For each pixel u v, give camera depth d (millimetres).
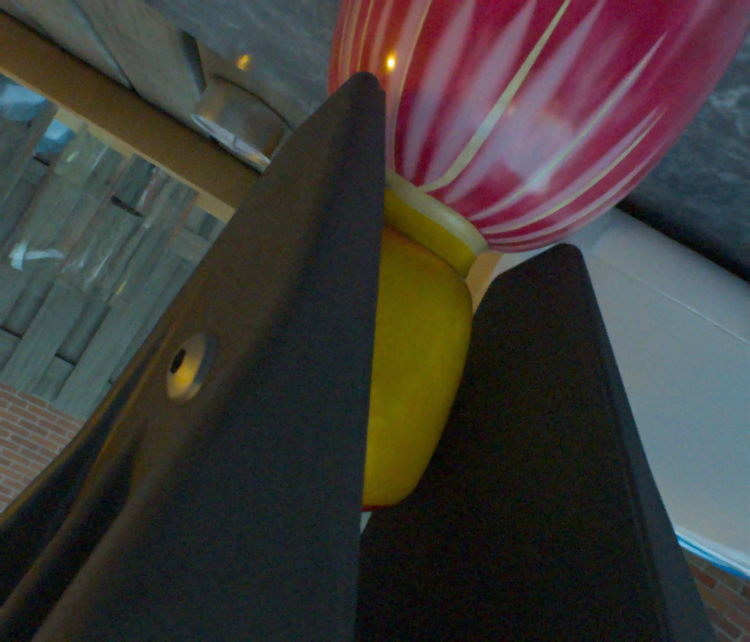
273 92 200
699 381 103
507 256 102
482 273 109
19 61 361
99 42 301
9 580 54
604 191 60
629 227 107
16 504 53
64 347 2459
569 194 58
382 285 56
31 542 54
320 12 115
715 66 58
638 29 50
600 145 55
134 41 246
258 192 54
